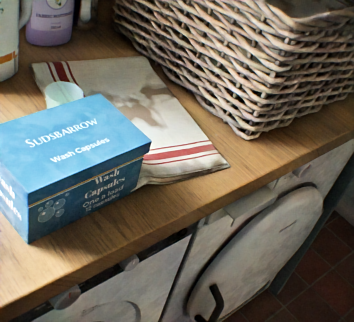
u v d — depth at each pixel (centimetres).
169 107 87.0
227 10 77.0
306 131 92.9
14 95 80.3
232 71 81.6
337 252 198.8
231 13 76.5
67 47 94.6
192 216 72.1
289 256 141.9
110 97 85.1
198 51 86.2
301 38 73.1
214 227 98.7
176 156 77.7
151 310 106.1
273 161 83.7
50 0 86.6
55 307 69.9
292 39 72.8
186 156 78.3
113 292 86.2
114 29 102.6
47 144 59.2
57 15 89.3
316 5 108.9
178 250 93.8
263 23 73.1
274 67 75.2
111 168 61.6
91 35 100.0
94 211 66.2
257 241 110.4
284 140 89.0
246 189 79.6
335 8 107.5
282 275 169.5
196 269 108.3
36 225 58.7
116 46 99.2
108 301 87.3
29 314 70.3
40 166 56.3
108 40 100.2
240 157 82.4
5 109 77.2
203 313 120.4
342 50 86.5
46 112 63.5
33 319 72.1
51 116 63.2
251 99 81.4
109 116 66.0
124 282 86.5
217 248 108.5
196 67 88.6
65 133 61.4
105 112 66.4
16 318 68.6
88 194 62.5
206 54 84.8
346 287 186.4
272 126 87.9
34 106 79.4
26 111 78.1
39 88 83.1
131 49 99.7
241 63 100.1
